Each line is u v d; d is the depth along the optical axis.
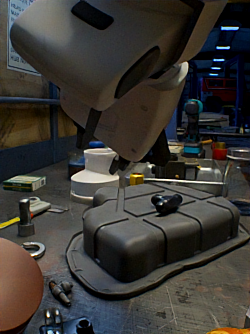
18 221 0.533
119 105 0.214
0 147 0.821
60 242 0.455
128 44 0.124
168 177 0.782
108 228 0.375
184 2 0.117
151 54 0.130
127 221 0.409
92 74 0.121
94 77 0.121
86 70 0.121
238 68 13.303
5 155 0.835
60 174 0.950
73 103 0.254
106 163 0.657
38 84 0.994
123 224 0.388
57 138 1.140
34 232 0.483
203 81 14.462
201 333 0.256
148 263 0.352
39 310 0.289
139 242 0.343
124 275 0.335
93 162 0.657
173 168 0.775
